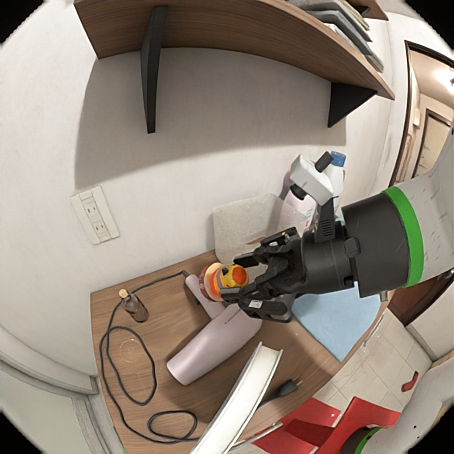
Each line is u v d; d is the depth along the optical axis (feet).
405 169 5.811
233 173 1.343
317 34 0.360
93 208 0.931
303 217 1.556
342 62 0.585
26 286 0.828
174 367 0.727
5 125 0.300
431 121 3.472
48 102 0.447
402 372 1.718
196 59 0.731
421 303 2.325
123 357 0.857
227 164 1.273
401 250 0.301
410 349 2.090
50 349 1.281
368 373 2.159
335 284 0.473
